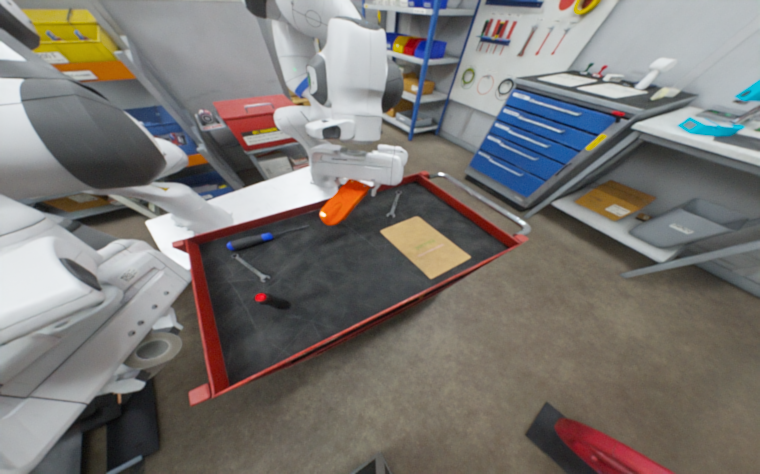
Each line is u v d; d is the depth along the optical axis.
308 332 0.405
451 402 0.923
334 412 0.892
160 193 0.570
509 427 0.874
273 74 1.538
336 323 0.417
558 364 1.029
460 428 0.868
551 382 0.980
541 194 1.479
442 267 0.507
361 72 0.282
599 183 1.633
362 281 0.479
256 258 0.513
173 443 0.820
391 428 0.863
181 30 1.186
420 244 0.552
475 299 1.240
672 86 1.150
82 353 0.142
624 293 1.289
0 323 0.083
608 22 1.208
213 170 1.619
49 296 0.093
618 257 1.469
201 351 1.029
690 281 1.356
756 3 0.886
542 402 0.931
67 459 0.694
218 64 1.367
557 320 1.170
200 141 1.223
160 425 0.852
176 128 1.212
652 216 1.462
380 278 0.485
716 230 1.043
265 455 0.805
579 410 0.916
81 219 1.582
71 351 0.139
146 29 1.132
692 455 0.833
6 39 0.160
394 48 2.054
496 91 1.834
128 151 0.162
